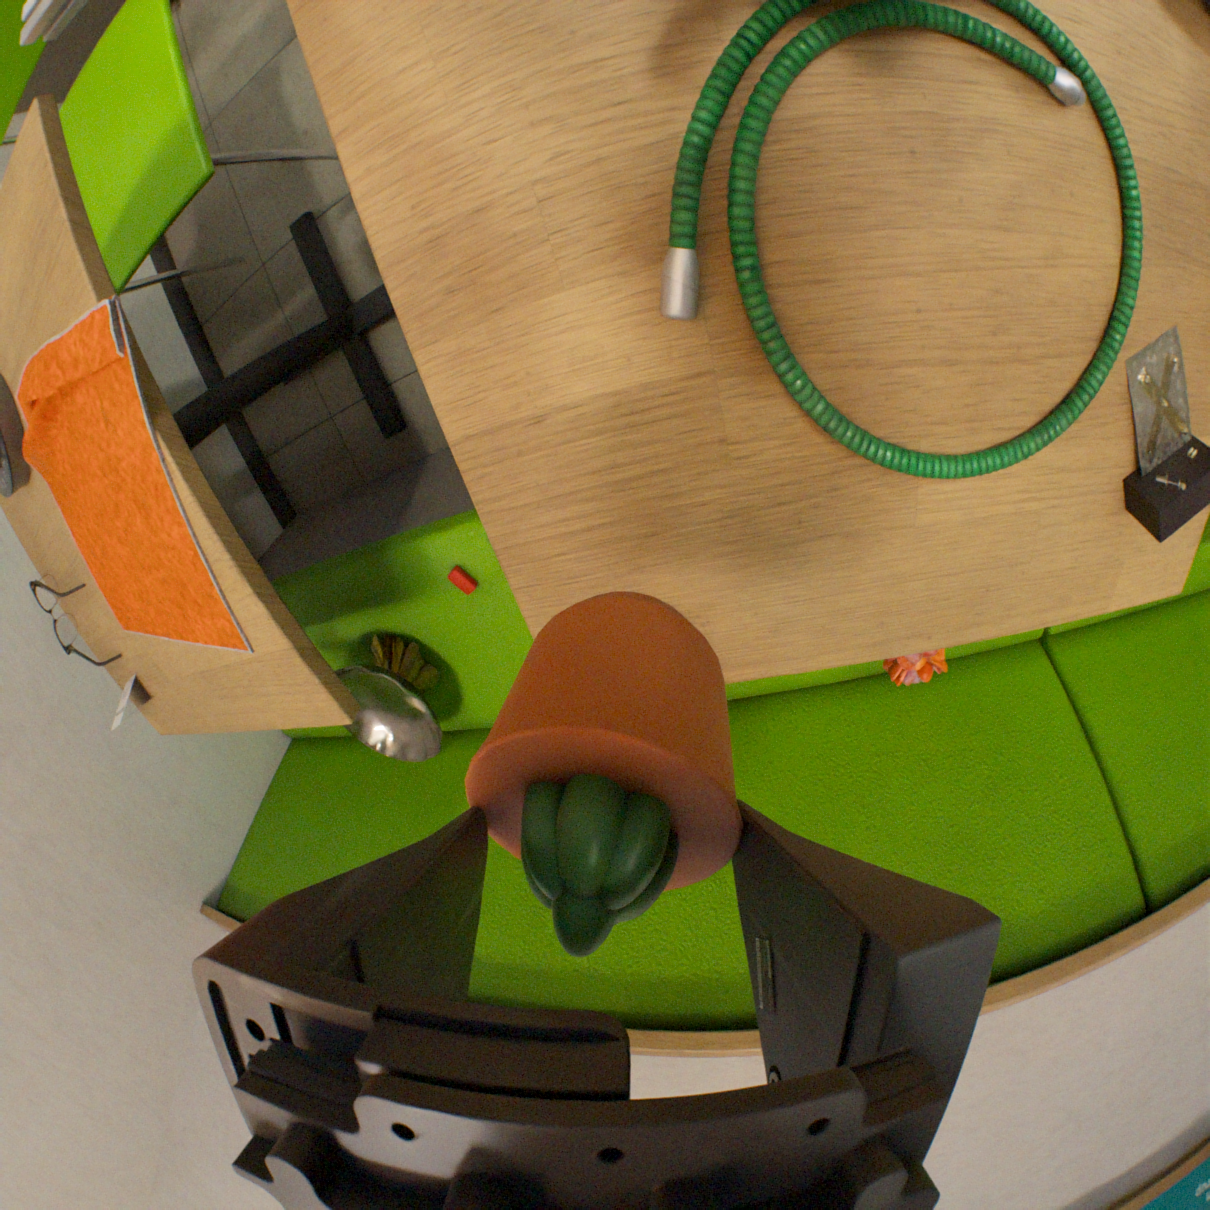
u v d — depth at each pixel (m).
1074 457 0.202
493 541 0.308
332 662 0.879
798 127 0.148
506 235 0.197
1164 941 0.264
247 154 0.420
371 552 0.717
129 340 0.233
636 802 0.105
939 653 0.558
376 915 0.065
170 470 0.300
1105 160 0.095
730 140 0.158
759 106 0.138
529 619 0.344
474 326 0.227
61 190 0.141
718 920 0.557
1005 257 0.154
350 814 0.883
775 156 0.159
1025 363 0.182
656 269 0.201
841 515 0.262
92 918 0.502
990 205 0.141
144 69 0.228
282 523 1.199
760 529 0.277
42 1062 0.255
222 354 0.959
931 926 0.052
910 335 0.194
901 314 0.189
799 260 0.186
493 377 0.243
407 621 0.776
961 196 0.144
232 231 0.761
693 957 0.533
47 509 0.352
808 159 0.156
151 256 0.715
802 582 0.294
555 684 0.111
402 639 0.804
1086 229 0.125
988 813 0.497
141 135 0.293
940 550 0.263
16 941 0.319
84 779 0.572
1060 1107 0.228
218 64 0.487
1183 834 0.298
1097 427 0.186
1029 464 0.215
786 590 0.300
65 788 0.525
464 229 0.196
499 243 0.200
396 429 1.031
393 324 0.913
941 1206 0.226
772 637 0.325
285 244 0.794
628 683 0.108
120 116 0.261
